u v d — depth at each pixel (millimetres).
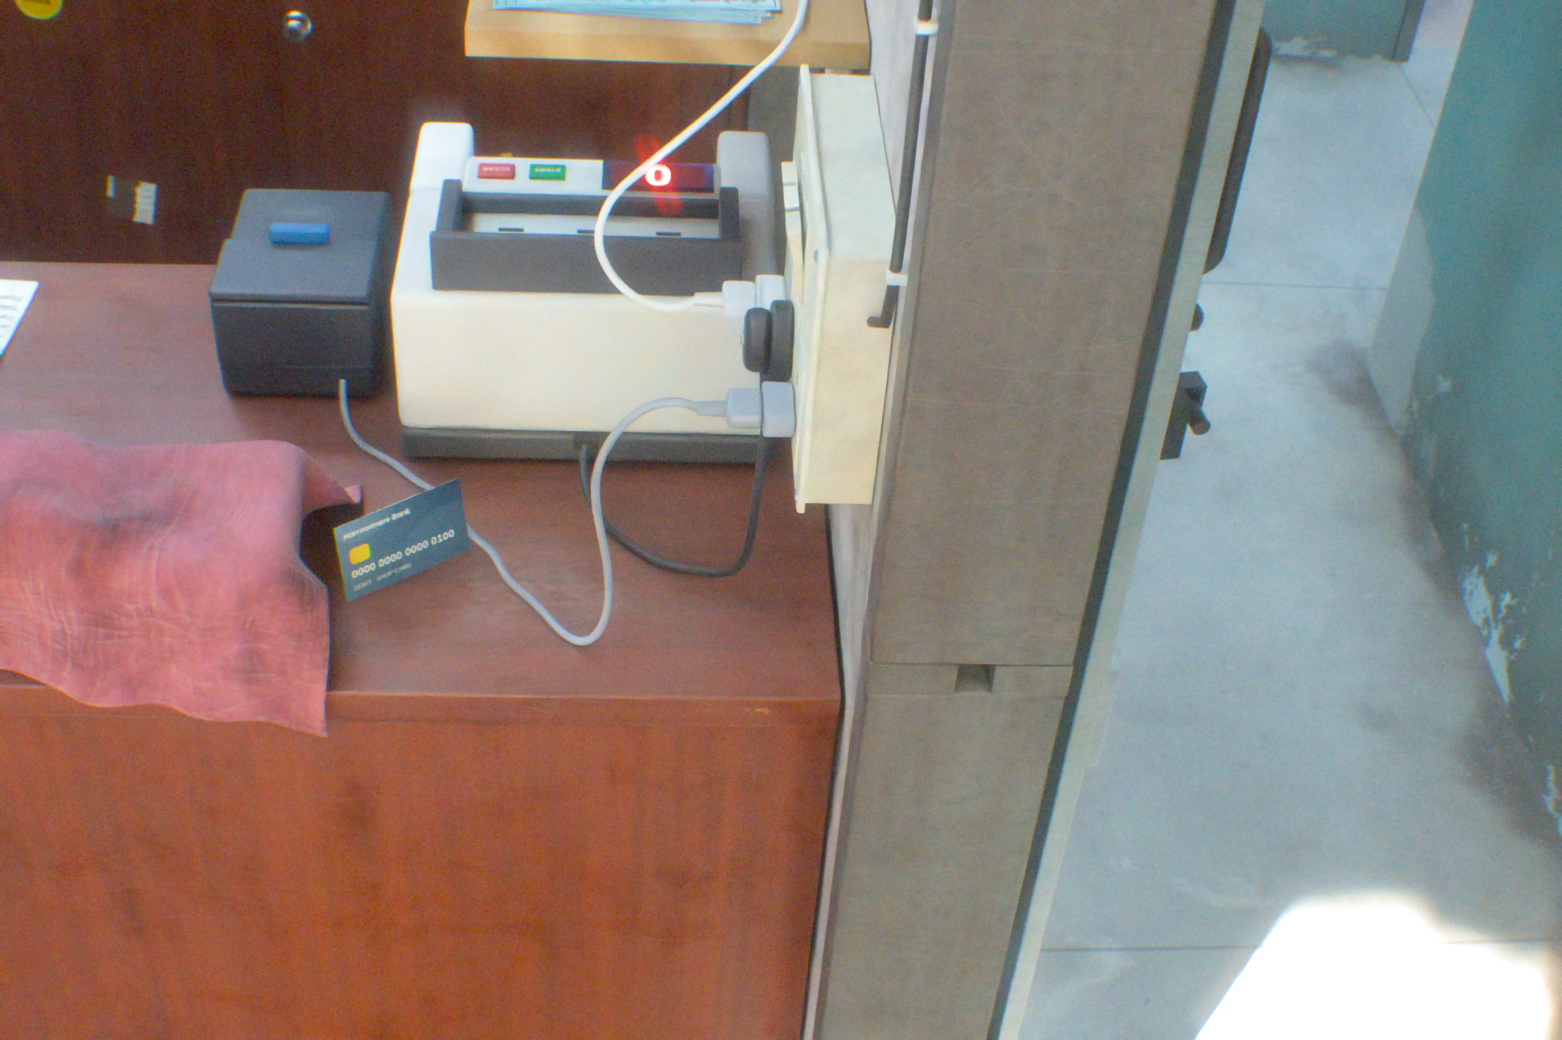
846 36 1121
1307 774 2462
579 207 1296
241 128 2345
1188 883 2319
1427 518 2850
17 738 1172
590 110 2343
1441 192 2820
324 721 1156
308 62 2276
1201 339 3132
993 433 953
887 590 1017
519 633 1205
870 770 1107
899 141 997
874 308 994
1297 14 3820
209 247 2451
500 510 1285
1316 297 3248
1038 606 1031
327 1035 1389
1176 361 1191
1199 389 1256
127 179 2379
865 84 1098
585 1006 1382
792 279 1047
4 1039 1375
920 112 895
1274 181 3510
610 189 1326
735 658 1204
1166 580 2708
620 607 1228
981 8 805
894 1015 1264
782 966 1364
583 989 1368
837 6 1147
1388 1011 2201
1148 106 840
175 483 1167
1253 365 3092
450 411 1282
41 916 1285
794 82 2270
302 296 1294
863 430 1045
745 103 2323
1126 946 2245
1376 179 3547
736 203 1282
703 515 1297
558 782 1225
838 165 1032
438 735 1191
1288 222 3412
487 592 1228
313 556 1239
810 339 1008
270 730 1180
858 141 1052
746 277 1264
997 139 847
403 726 1184
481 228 1282
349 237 1356
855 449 1053
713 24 1119
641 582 1246
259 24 2258
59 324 1394
